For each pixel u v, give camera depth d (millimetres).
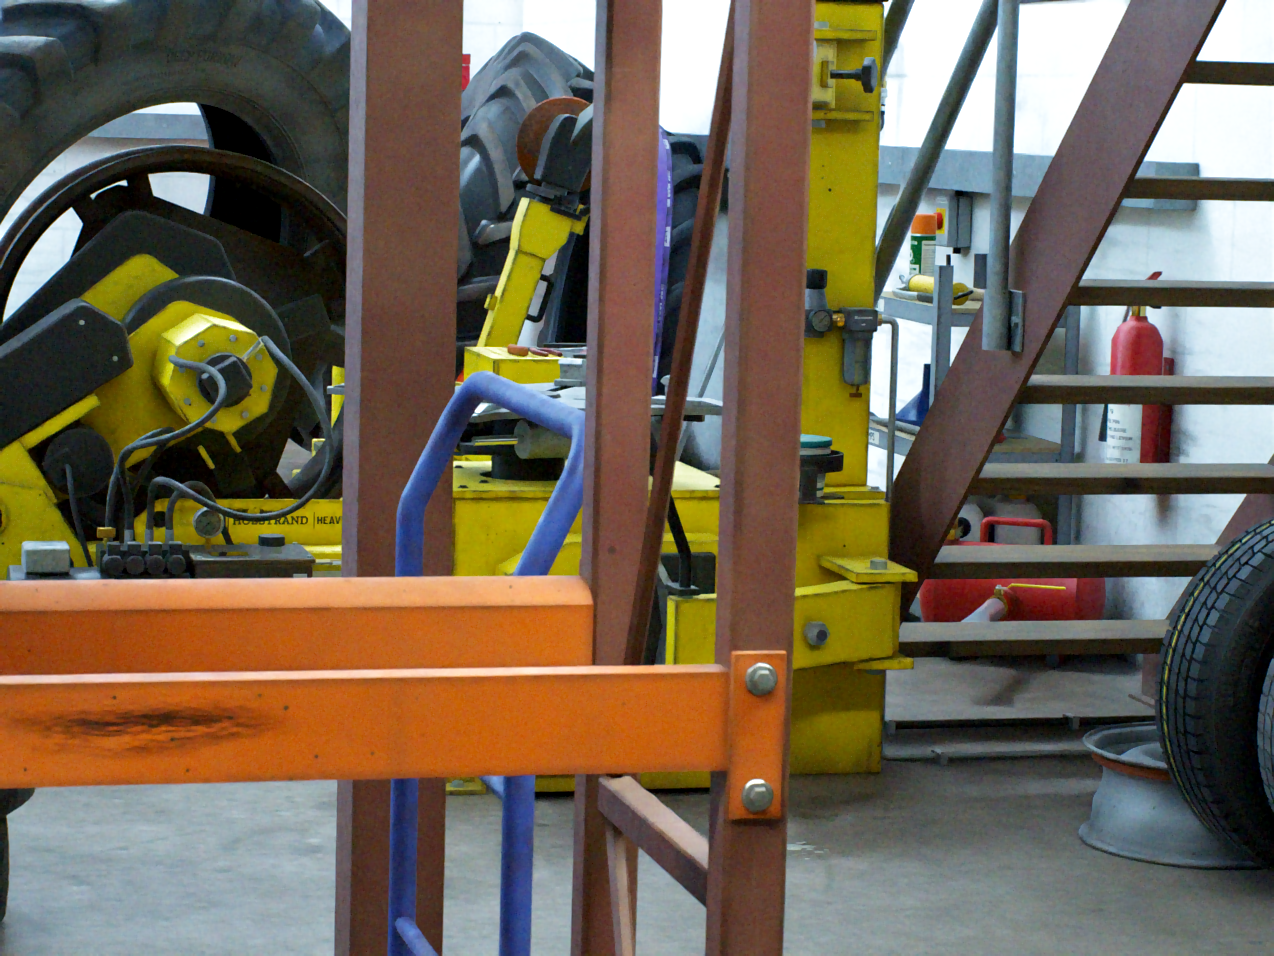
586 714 1912
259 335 7685
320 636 2218
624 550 2271
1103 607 7450
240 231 8128
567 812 5751
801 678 6107
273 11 7842
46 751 1834
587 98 10424
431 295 3333
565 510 2632
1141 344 7177
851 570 5907
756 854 1949
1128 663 7486
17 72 7390
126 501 7159
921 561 6157
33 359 7350
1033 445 7744
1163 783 5494
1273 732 5042
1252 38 6845
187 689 1850
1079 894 5253
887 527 6115
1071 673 7336
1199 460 7106
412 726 1886
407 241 3321
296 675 1876
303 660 2217
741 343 1912
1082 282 5715
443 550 3368
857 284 6176
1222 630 5188
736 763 1936
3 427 7351
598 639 2273
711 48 10903
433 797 3396
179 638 2194
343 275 8196
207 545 7216
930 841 5604
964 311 7616
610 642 2276
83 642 2178
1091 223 5346
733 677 1929
